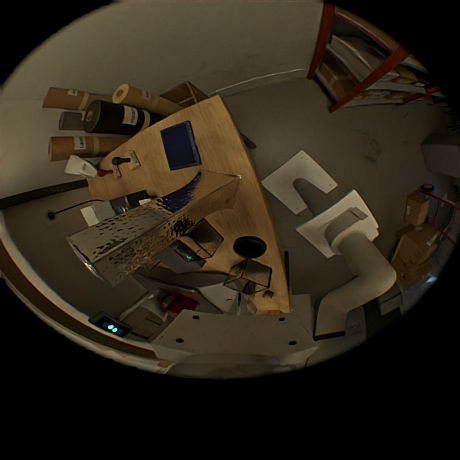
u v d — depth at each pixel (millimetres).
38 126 263
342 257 1007
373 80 226
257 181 262
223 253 329
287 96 881
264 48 433
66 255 290
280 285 305
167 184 326
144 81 556
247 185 268
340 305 101
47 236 254
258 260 303
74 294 194
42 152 304
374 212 833
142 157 334
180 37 285
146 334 253
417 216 469
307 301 1067
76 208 425
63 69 164
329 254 348
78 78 282
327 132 862
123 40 193
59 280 186
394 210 734
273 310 348
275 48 428
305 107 864
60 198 367
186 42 331
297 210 1069
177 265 353
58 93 227
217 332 54
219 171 278
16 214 153
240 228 295
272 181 1083
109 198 436
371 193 824
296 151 982
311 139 921
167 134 280
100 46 166
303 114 887
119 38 171
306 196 629
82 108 393
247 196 273
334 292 143
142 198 327
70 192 419
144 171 342
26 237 161
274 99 921
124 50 259
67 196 401
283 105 915
